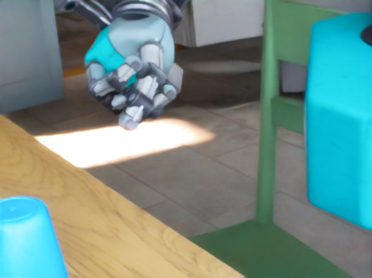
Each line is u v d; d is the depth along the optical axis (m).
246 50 4.212
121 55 0.643
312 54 0.594
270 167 1.270
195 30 4.298
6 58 3.408
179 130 3.088
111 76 0.593
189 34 4.354
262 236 1.262
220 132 3.027
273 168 1.274
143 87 0.588
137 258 0.645
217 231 1.293
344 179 0.483
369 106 0.466
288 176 2.572
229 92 3.511
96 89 0.610
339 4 3.233
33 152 0.906
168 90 0.603
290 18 1.155
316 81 0.524
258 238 1.257
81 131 3.179
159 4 0.687
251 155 2.775
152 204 2.457
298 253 1.198
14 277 0.511
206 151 2.849
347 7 3.235
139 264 0.635
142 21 0.643
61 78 3.587
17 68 3.451
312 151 0.503
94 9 0.650
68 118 3.355
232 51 4.219
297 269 1.152
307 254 1.192
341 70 0.544
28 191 0.798
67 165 0.858
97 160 2.857
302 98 3.342
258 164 1.278
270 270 1.157
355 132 0.463
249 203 2.406
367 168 0.464
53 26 3.492
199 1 4.251
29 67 3.483
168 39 0.643
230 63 3.983
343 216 0.494
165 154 2.856
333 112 0.475
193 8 4.252
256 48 4.237
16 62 3.440
